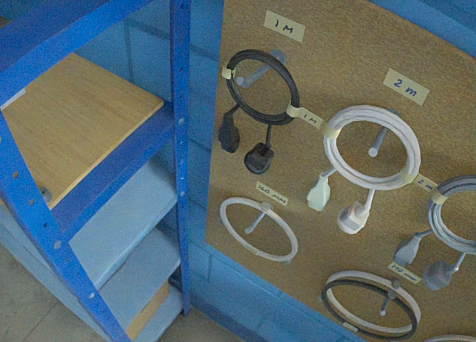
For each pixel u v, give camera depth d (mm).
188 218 930
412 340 700
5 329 1299
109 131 556
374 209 523
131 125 566
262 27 427
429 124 383
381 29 345
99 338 1340
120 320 879
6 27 308
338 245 630
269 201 659
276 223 693
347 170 463
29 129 547
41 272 922
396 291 590
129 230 690
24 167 349
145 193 736
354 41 373
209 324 1418
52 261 474
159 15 526
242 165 634
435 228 426
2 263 1454
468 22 297
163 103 605
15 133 541
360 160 480
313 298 813
